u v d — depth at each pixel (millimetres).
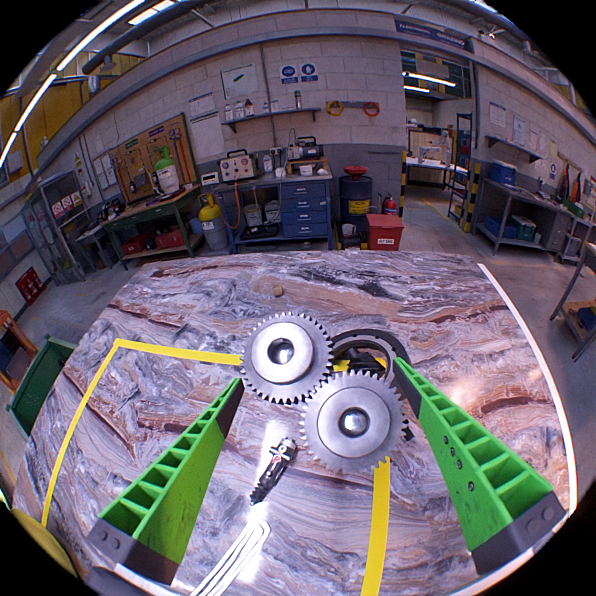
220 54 1445
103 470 225
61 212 2274
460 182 5107
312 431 113
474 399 272
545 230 1722
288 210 2145
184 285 631
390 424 99
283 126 2101
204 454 78
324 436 104
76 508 140
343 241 2127
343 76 1605
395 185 2402
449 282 502
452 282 500
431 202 3647
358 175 2125
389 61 1358
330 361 139
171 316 529
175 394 359
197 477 68
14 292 2436
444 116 5137
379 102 1753
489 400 261
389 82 1552
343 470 97
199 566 128
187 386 372
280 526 188
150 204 2210
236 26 1164
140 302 597
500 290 453
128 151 2196
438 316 425
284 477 245
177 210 2232
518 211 2117
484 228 2244
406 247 2384
